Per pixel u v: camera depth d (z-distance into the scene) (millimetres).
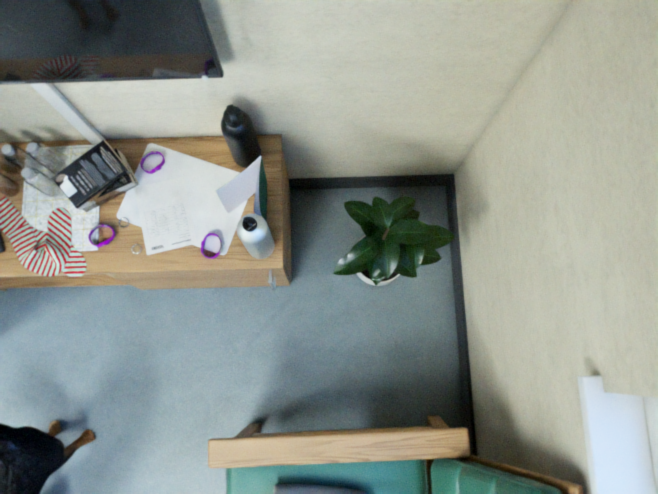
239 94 1457
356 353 2078
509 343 1542
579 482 1139
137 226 1650
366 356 2075
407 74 1379
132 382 2063
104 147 1533
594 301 1054
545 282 1282
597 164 1028
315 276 2140
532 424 1388
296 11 1123
